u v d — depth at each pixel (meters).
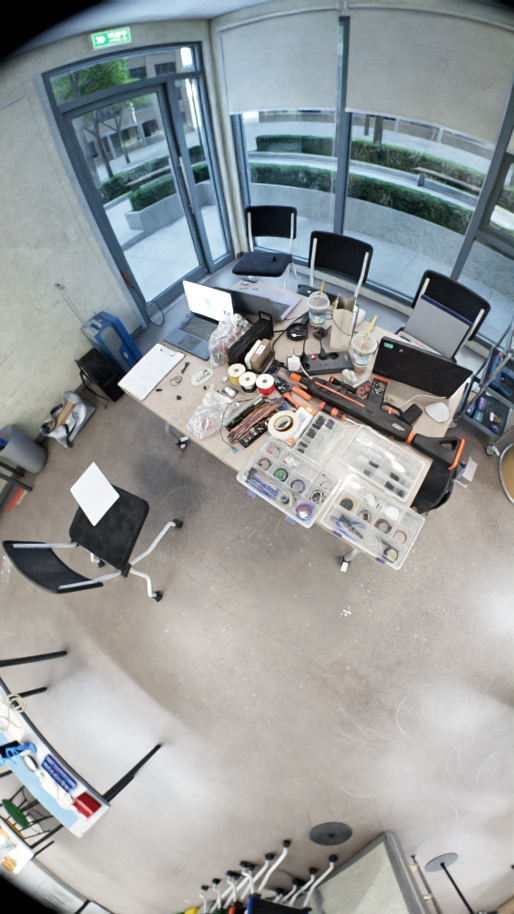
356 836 0.866
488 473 1.811
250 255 2.050
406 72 0.554
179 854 0.708
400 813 0.938
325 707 1.300
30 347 1.461
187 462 1.859
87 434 1.960
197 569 1.604
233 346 1.167
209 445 1.102
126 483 1.806
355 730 1.235
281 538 1.676
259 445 1.100
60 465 1.862
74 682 1.265
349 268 1.688
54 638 1.372
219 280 2.632
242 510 1.739
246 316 1.379
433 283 1.433
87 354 1.704
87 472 1.332
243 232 2.490
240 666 1.395
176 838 0.796
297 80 0.822
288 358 1.145
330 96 0.902
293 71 0.749
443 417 1.112
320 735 1.228
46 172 0.715
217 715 1.271
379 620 1.490
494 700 1.234
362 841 0.839
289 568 1.611
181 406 1.174
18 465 1.648
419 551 1.632
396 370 1.131
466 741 1.137
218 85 0.937
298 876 0.664
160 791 0.993
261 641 1.454
